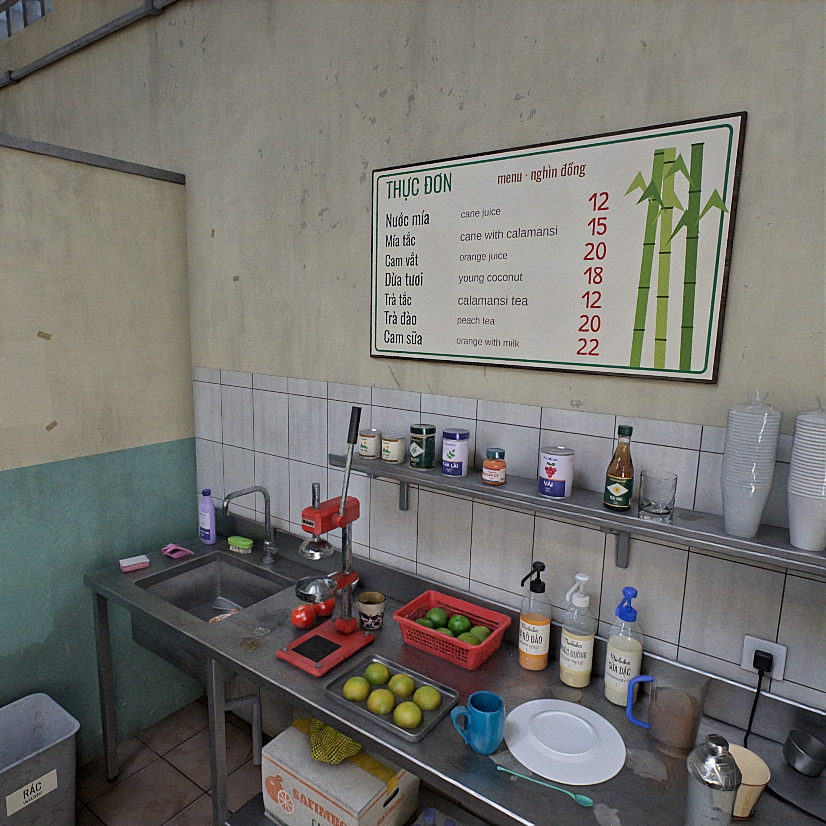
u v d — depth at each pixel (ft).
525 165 5.011
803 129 3.917
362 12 5.849
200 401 8.234
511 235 5.165
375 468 5.595
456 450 5.342
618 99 4.564
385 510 6.481
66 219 6.724
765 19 3.962
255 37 6.749
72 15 8.929
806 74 3.871
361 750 5.968
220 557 7.699
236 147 7.167
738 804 3.685
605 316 4.777
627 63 4.495
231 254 7.471
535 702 4.783
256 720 7.551
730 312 4.300
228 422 7.923
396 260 5.920
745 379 4.298
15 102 10.348
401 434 5.969
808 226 3.967
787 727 4.365
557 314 5.011
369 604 5.779
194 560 7.433
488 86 5.174
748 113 4.084
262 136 6.884
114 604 7.751
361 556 6.750
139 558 7.190
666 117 4.385
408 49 5.597
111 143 8.746
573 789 3.939
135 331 7.544
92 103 8.911
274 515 7.604
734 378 4.339
